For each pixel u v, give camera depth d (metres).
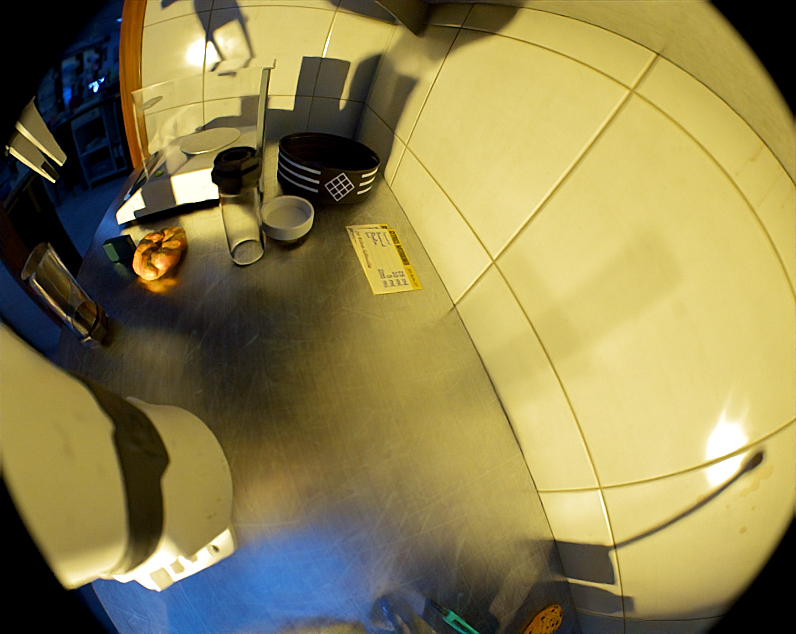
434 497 0.216
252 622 0.074
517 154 0.218
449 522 0.204
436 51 0.258
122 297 0.175
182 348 0.194
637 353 0.149
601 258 0.169
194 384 0.184
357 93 0.489
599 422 0.183
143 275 0.188
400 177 0.436
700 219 0.081
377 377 0.266
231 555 0.115
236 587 0.095
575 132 0.153
